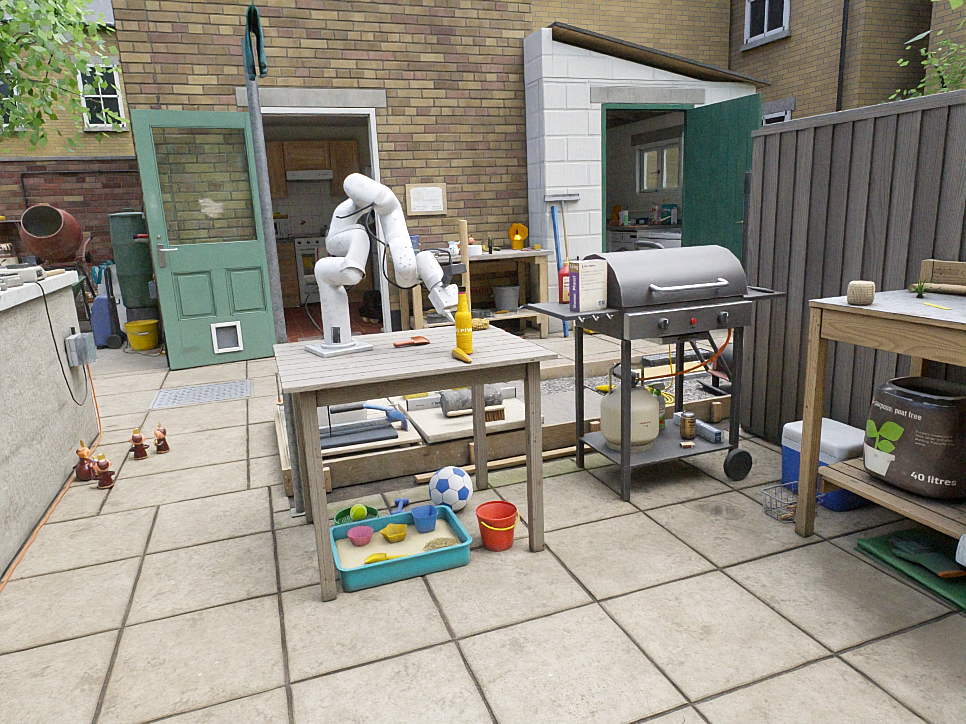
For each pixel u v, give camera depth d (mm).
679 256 2646
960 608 1884
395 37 5607
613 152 8884
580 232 6131
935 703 1550
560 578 2136
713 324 2593
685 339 2579
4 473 2442
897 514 2458
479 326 2589
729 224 5917
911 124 2352
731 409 2782
